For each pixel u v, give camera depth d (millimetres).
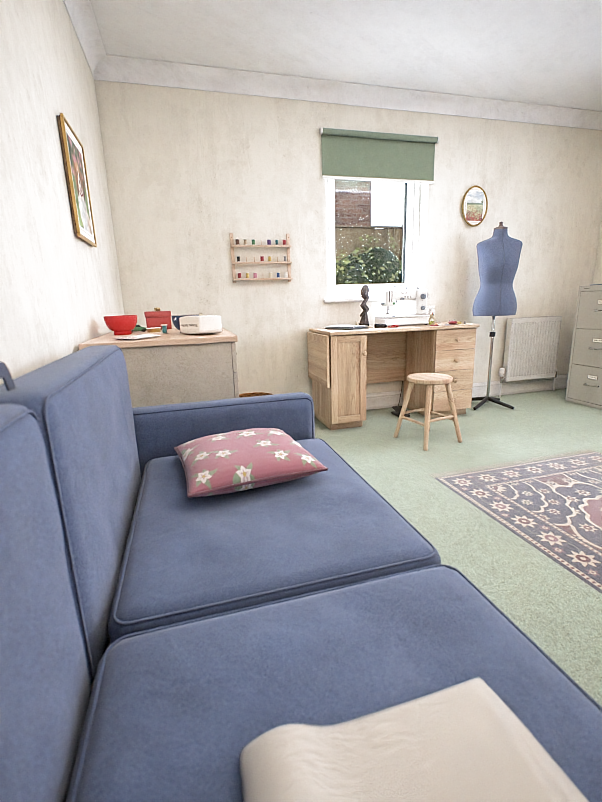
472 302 3723
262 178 3011
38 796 428
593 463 2339
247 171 2973
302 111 2986
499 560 1523
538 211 3706
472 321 3766
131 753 495
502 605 1302
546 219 3747
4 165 1062
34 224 1245
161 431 1506
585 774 462
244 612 731
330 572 834
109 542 863
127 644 667
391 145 3201
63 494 654
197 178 2894
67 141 1674
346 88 2989
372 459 2518
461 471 2299
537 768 453
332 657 619
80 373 842
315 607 727
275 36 2405
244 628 679
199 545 916
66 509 661
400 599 738
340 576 826
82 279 1788
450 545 1624
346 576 828
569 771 465
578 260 3943
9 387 631
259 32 2364
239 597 779
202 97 2795
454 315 3701
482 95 3198
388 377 3584
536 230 3743
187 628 692
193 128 2820
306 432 1674
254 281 3155
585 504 1892
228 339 1672
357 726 508
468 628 667
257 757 458
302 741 472
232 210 3002
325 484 1194
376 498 1115
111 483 976
